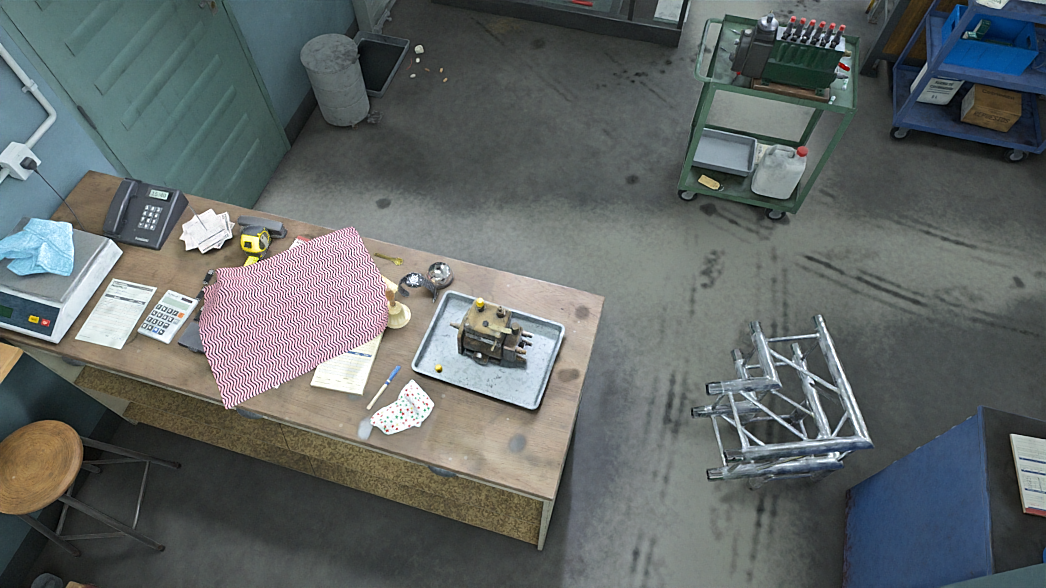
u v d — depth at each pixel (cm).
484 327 174.5
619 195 338.7
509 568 248.8
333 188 343.2
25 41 198.3
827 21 405.8
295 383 185.9
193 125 279.1
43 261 193.3
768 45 251.3
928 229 325.8
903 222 328.1
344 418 180.5
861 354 291.9
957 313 301.8
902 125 342.6
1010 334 296.1
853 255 318.5
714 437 273.6
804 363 261.9
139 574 249.2
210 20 273.8
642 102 372.3
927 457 207.3
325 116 357.4
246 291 197.6
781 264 316.3
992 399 280.6
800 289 309.2
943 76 313.9
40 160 212.8
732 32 286.7
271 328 194.6
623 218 331.3
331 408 182.0
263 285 201.2
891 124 361.6
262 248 205.6
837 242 322.4
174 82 262.4
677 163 349.2
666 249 321.5
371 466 222.9
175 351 191.4
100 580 248.3
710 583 245.4
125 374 190.8
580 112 368.9
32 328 191.1
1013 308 302.8
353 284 201.8
